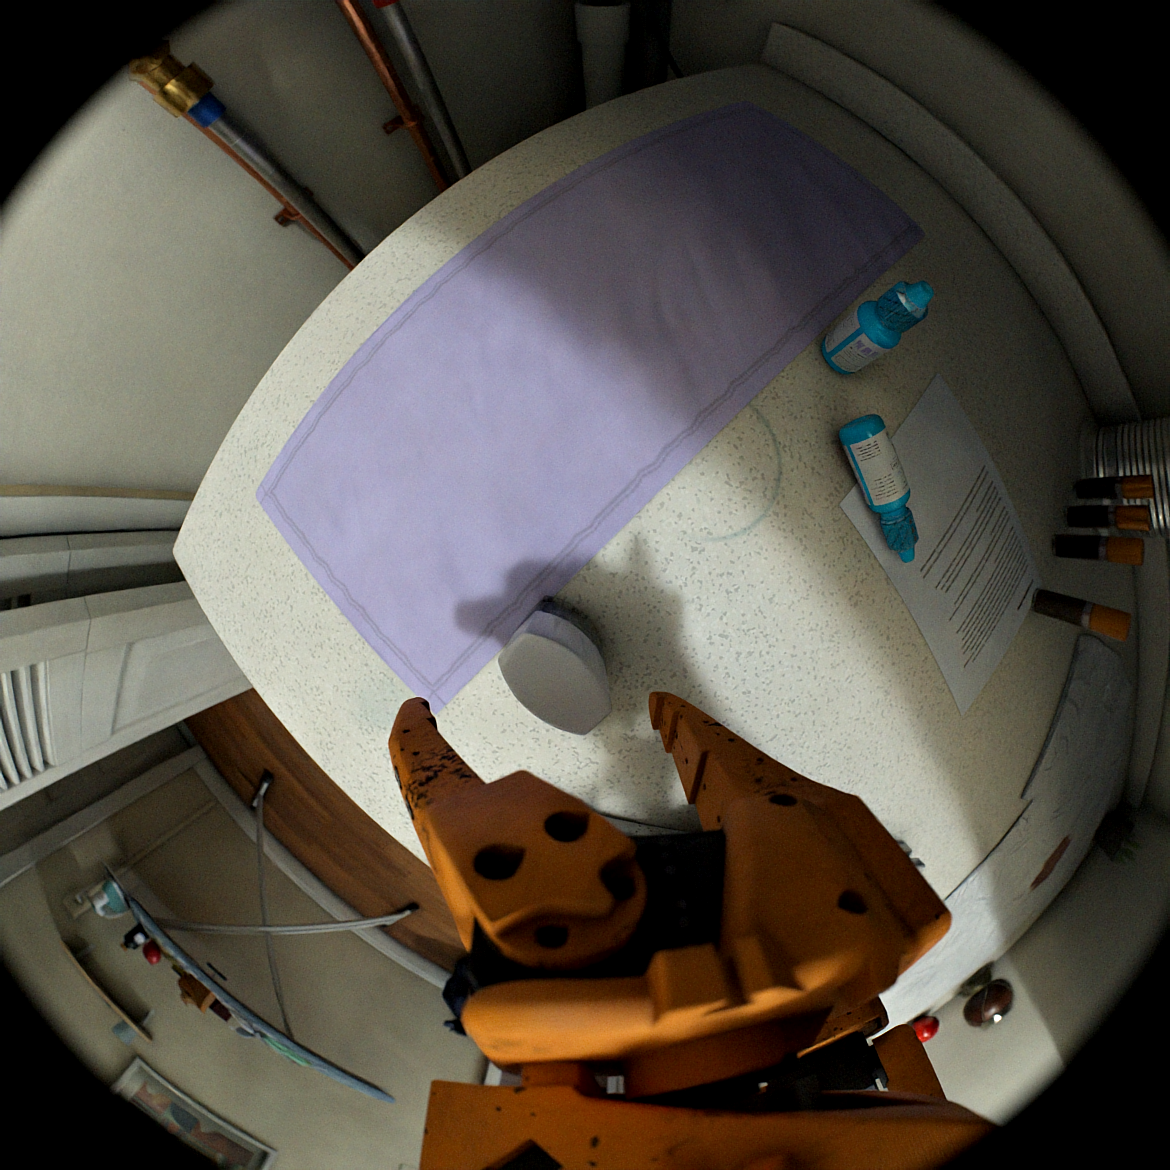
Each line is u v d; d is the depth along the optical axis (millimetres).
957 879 185
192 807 1033
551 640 114
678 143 141
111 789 732
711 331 158
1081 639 150
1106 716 150
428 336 167
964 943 192
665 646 177
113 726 281
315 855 1281
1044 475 146
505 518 174
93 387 143
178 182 80
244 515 184
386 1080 592
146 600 254
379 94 135
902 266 141
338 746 195
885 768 177
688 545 172
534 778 55
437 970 1303
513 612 179
